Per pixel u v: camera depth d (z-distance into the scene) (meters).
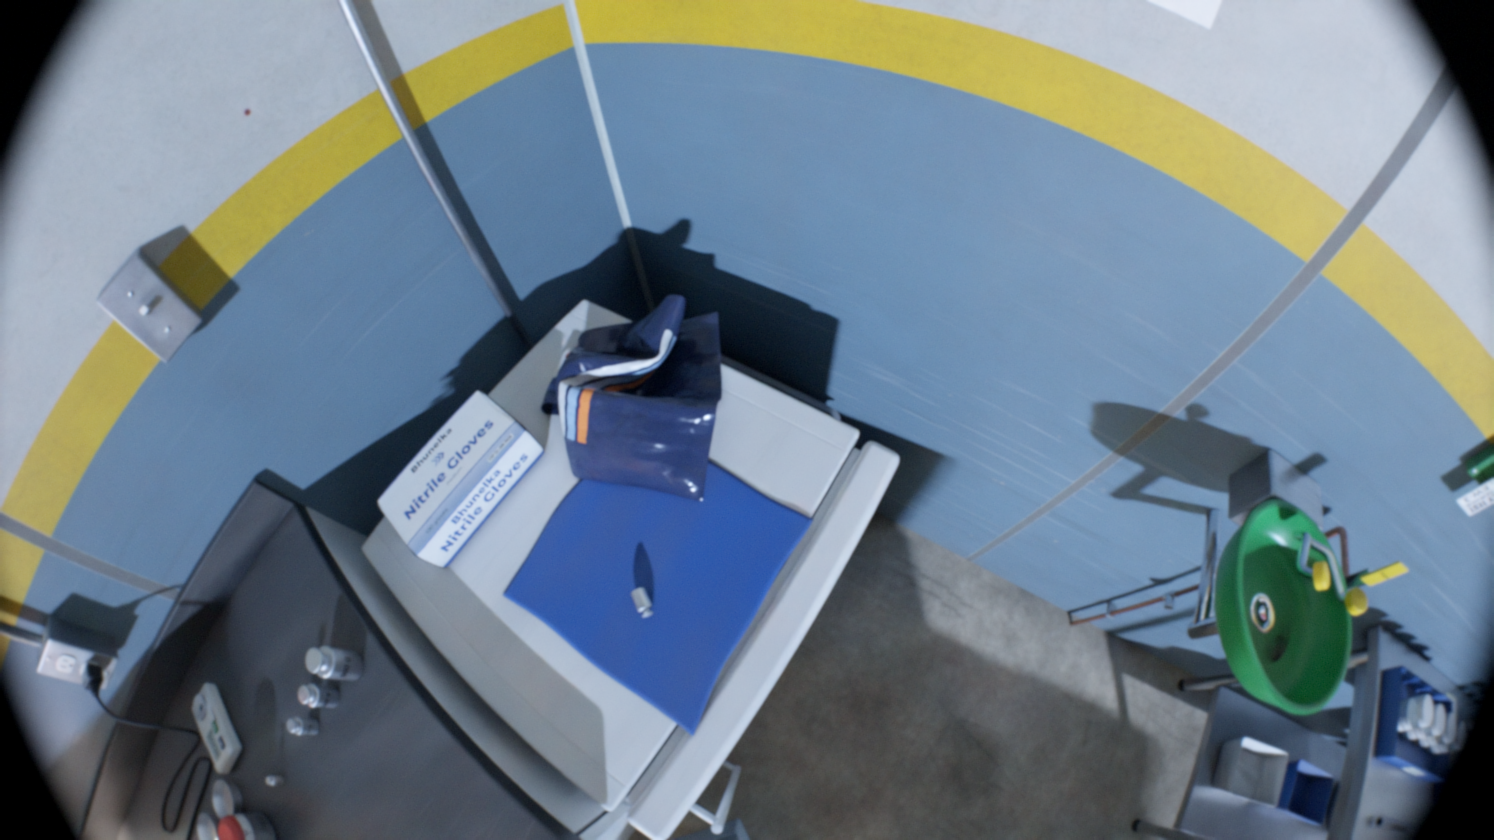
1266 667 0.335
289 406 0.475
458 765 0.347
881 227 0.625
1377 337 0.231
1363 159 0.157
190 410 0.337
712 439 0.592
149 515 0.301
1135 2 0.227
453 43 0.438
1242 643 0.321
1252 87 0.206
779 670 0.450
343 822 0.292
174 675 0.329
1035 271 0.528
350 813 0.300
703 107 0.611
